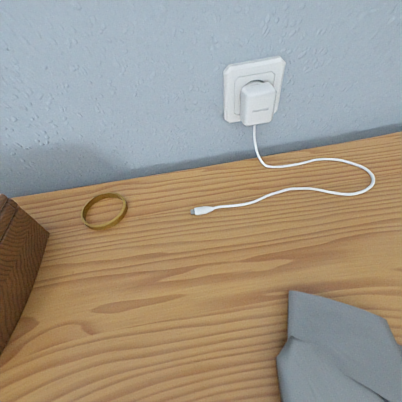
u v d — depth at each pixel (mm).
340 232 294
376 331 212
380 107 401
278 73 321
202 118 366
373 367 199
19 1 259
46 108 324
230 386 211
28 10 262
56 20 265
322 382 191
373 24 315
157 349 232
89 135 361
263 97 306
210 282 268
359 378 195
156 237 314
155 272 283
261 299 252
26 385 233
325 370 195
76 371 231
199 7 268
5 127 339
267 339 229
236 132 393
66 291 279
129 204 358
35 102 318
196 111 356
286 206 327
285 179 360
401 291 250
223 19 278
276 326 235
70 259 306
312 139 428
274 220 314
